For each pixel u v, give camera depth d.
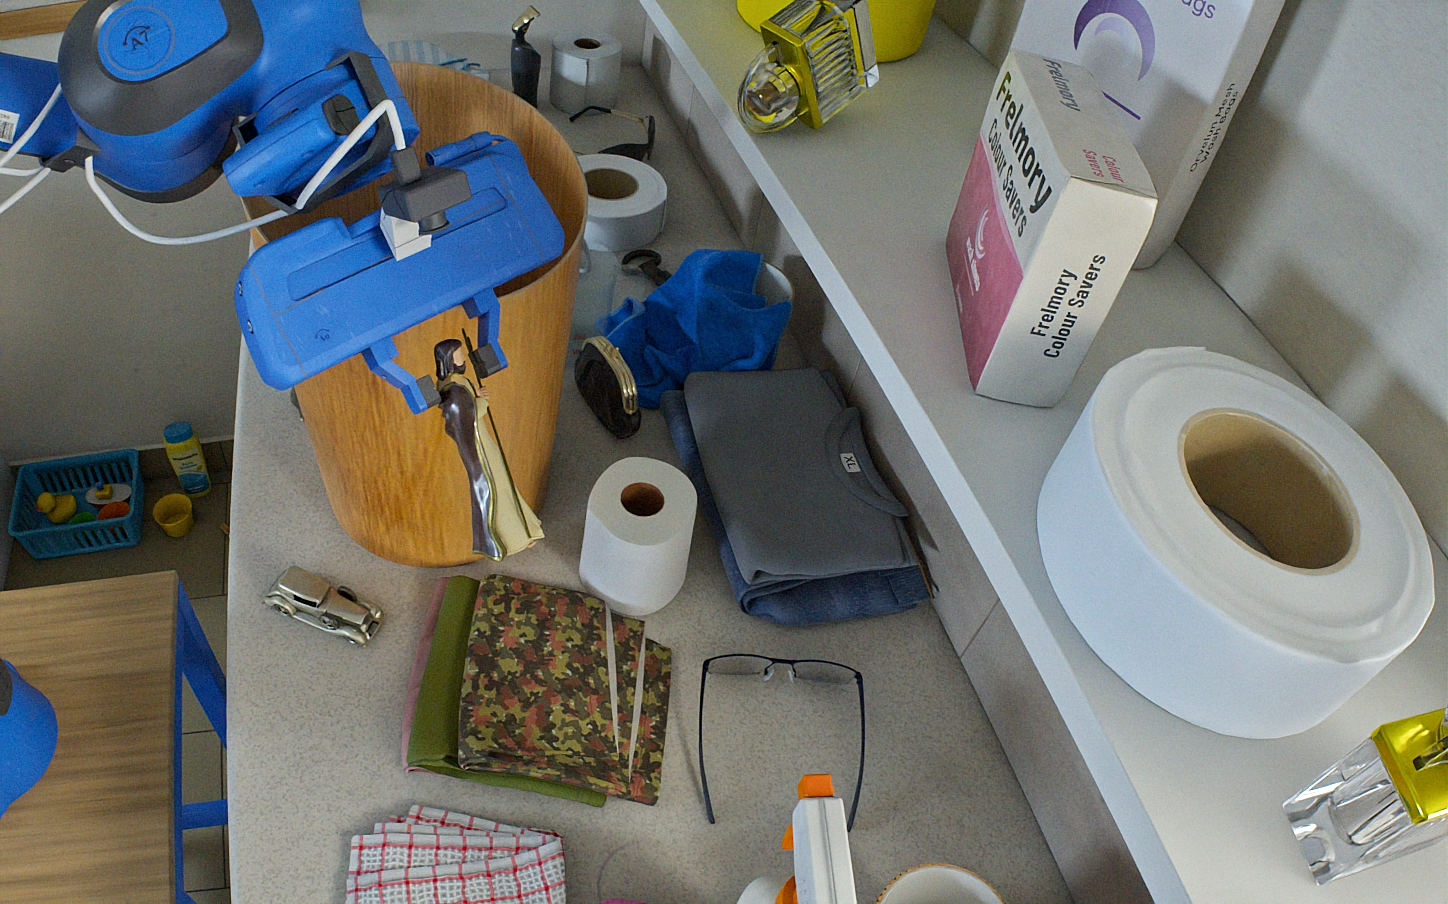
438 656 0.766
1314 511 0.335
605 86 1.433
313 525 0.869
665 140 1.427
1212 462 0.365
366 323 0.514
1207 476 0.370
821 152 0.554
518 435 0.765
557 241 0.577
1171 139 0.453
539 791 0.698
